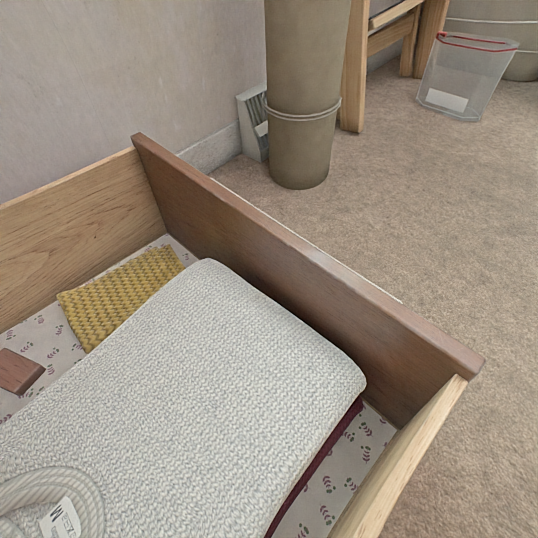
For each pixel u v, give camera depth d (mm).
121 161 525
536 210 702
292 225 690
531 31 993
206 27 632
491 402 464
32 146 518
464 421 449
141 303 540
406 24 977
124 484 330
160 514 312
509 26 1009
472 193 740
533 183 757
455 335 527
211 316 414
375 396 430
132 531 309
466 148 850
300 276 393
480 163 809
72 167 576
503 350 511
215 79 704
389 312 316
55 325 541
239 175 801
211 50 663
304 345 393
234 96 764
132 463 340
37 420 368
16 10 449
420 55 1058
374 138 889
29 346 519
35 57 474
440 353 296
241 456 328
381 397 420
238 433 340
